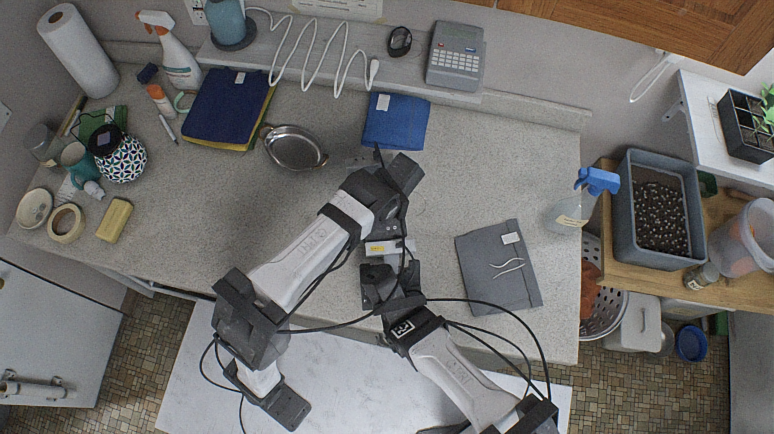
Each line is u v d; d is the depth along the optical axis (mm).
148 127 1092
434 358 570
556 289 940
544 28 859
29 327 1173
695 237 1008
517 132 1107
